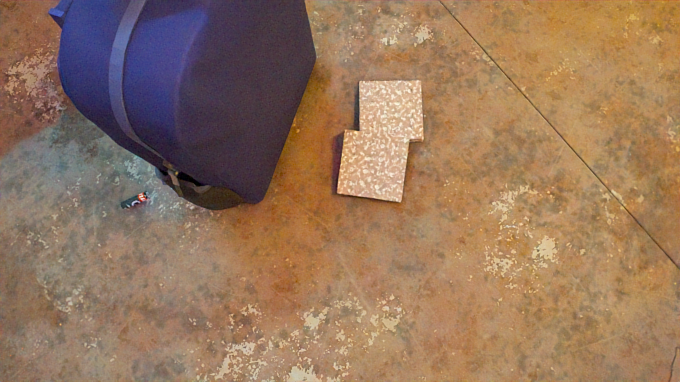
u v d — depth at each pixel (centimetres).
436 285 66.7
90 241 69.0
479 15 76.5
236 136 45.3
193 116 36.2
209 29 34.5
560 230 68.2
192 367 64.7
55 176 71.4
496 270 67.1
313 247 68.3
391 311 66.0
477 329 65.3
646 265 66.9
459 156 71.1
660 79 73.4
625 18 75.9
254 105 46.7
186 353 65.2
